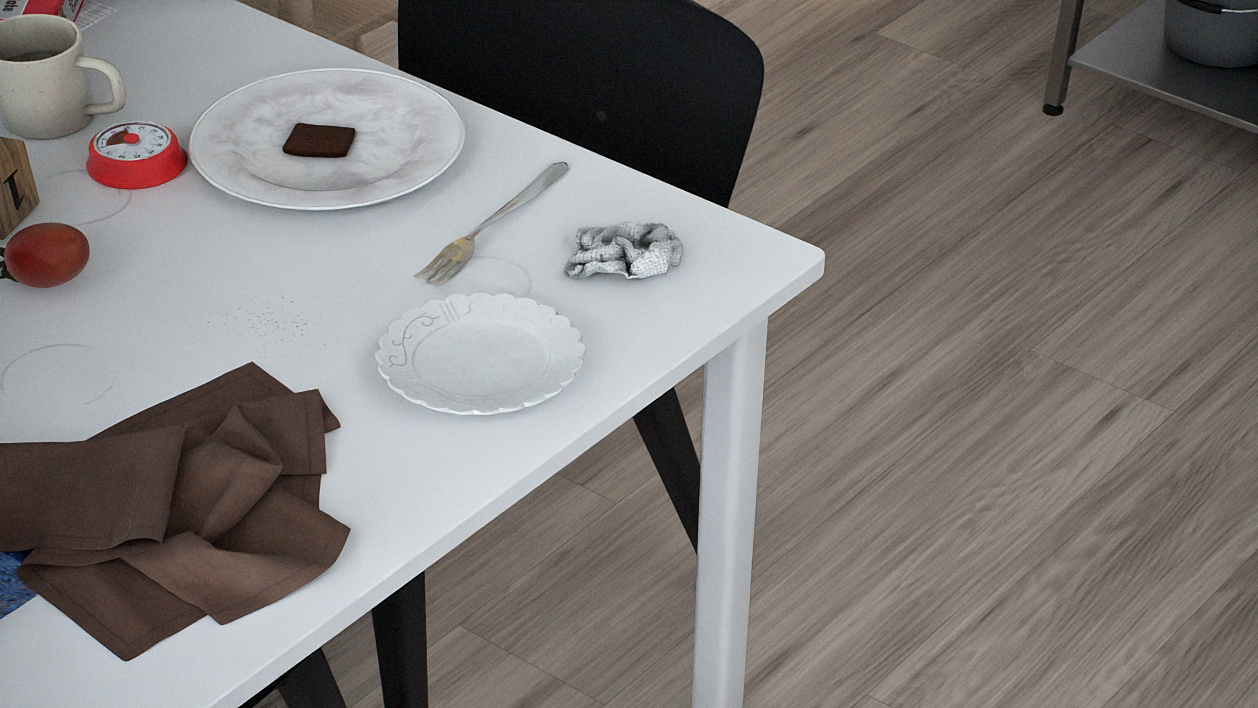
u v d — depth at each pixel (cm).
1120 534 263.3
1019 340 289.0
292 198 190.5
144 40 211.2
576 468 270.6
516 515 264.6
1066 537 262.9
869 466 271.4
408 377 173.7
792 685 245.7
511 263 187.0
